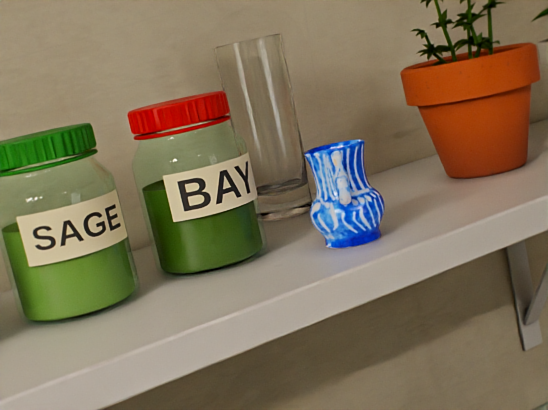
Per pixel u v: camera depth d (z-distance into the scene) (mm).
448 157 725
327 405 827
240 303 513
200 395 763
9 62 675
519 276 931
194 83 750
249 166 606
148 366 473
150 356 474
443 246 568
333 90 818
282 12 789
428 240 563
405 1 854
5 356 508
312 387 818
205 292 552
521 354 944
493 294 922
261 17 779
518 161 718
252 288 539
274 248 628
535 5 936
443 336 891
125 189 724
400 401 868
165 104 590
